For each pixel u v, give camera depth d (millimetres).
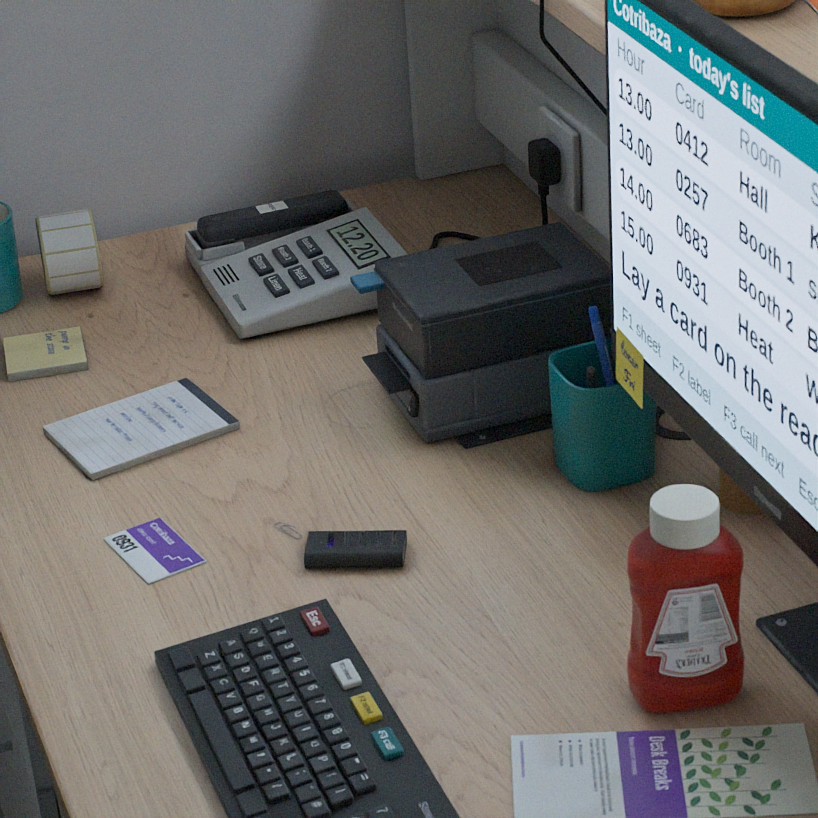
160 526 1919
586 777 1597
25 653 1773
